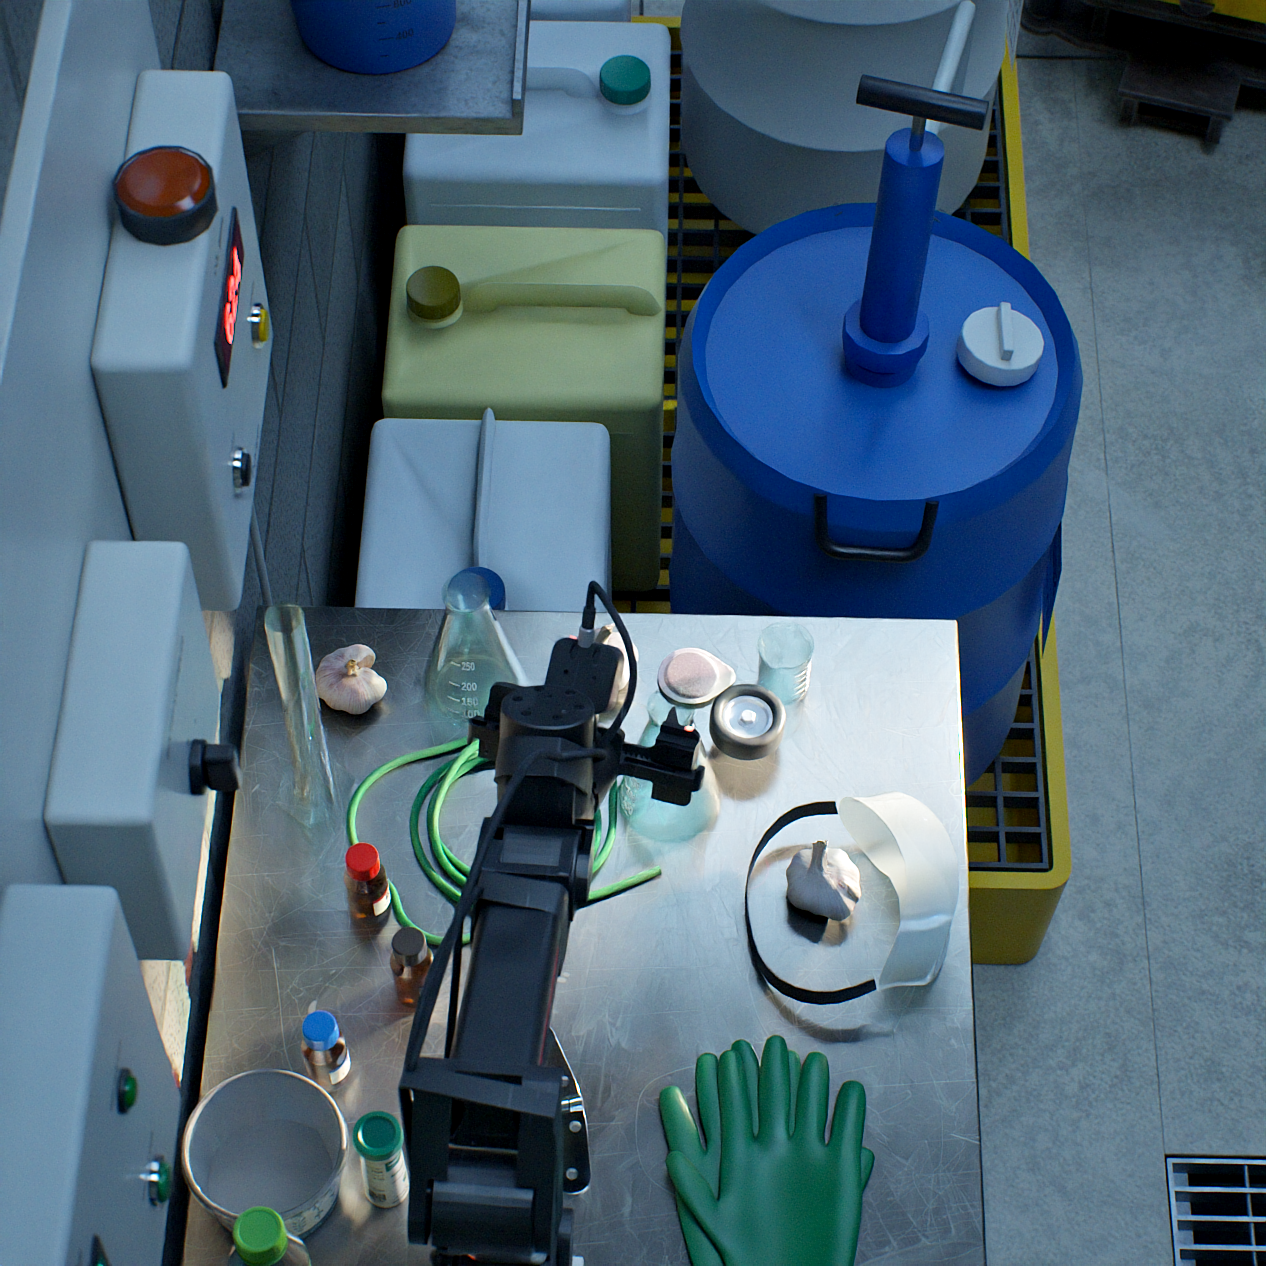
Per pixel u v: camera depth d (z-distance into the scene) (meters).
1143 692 3.388
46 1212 1.368
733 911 2.206
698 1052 2.139
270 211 2.502
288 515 2.659
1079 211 3.808
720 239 3.526
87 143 1.646
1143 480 3.561
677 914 2.204
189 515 1.780
